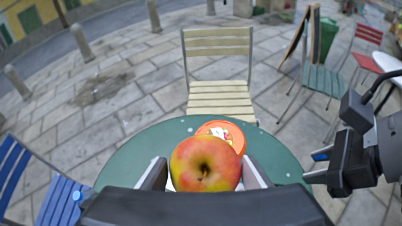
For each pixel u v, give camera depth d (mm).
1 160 405
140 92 1850
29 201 910
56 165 1209
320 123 1269
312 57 1446
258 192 59
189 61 2228
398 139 91
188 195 61
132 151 463
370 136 127
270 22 3294
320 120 1292
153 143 478
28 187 1012
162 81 1954
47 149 1351
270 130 1301
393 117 107
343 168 154
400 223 439
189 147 120
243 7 3415
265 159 403
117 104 1745
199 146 120
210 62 2154
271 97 1575
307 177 219
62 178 674
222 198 58
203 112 926
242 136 331
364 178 127
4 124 1779
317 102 1453
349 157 157
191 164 114
